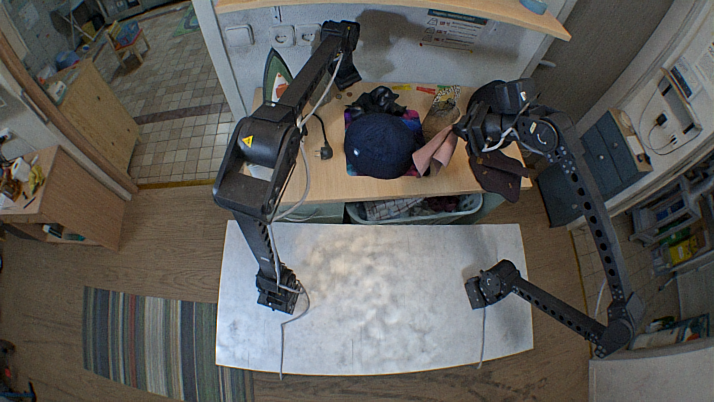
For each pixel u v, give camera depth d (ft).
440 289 2.670
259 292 2.365
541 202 5.936
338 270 2.703
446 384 4.188
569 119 1.229
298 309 2.513
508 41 2.648
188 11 8.732
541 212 5.818
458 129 1.800
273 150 1.178
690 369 1.329
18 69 1.630
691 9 1.145
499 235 2.954
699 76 1.599
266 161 1.216
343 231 2.878
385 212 3.999
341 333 2.441
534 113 1.353
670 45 1.932
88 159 3.814
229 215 5.345
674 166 2.637
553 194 5.419
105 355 3.701
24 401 2.076
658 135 2.864
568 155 1.221
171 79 6.953
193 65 7.226
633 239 5.431
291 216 3.010
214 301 4.601
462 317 2.549
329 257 2.753
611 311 1.071
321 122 2.822
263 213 1.153
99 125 4.151
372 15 2.390
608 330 1.068
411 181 2.632
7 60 1.372
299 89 1.461
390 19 2.441
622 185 3.540
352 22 2.213
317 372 2.262
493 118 1.608
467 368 4.322
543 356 4.362
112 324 4.042
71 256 4.490
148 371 3.778
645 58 2.552
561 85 3.841
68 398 2.881
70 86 3.177
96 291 4.270
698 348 1.363
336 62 2.310
